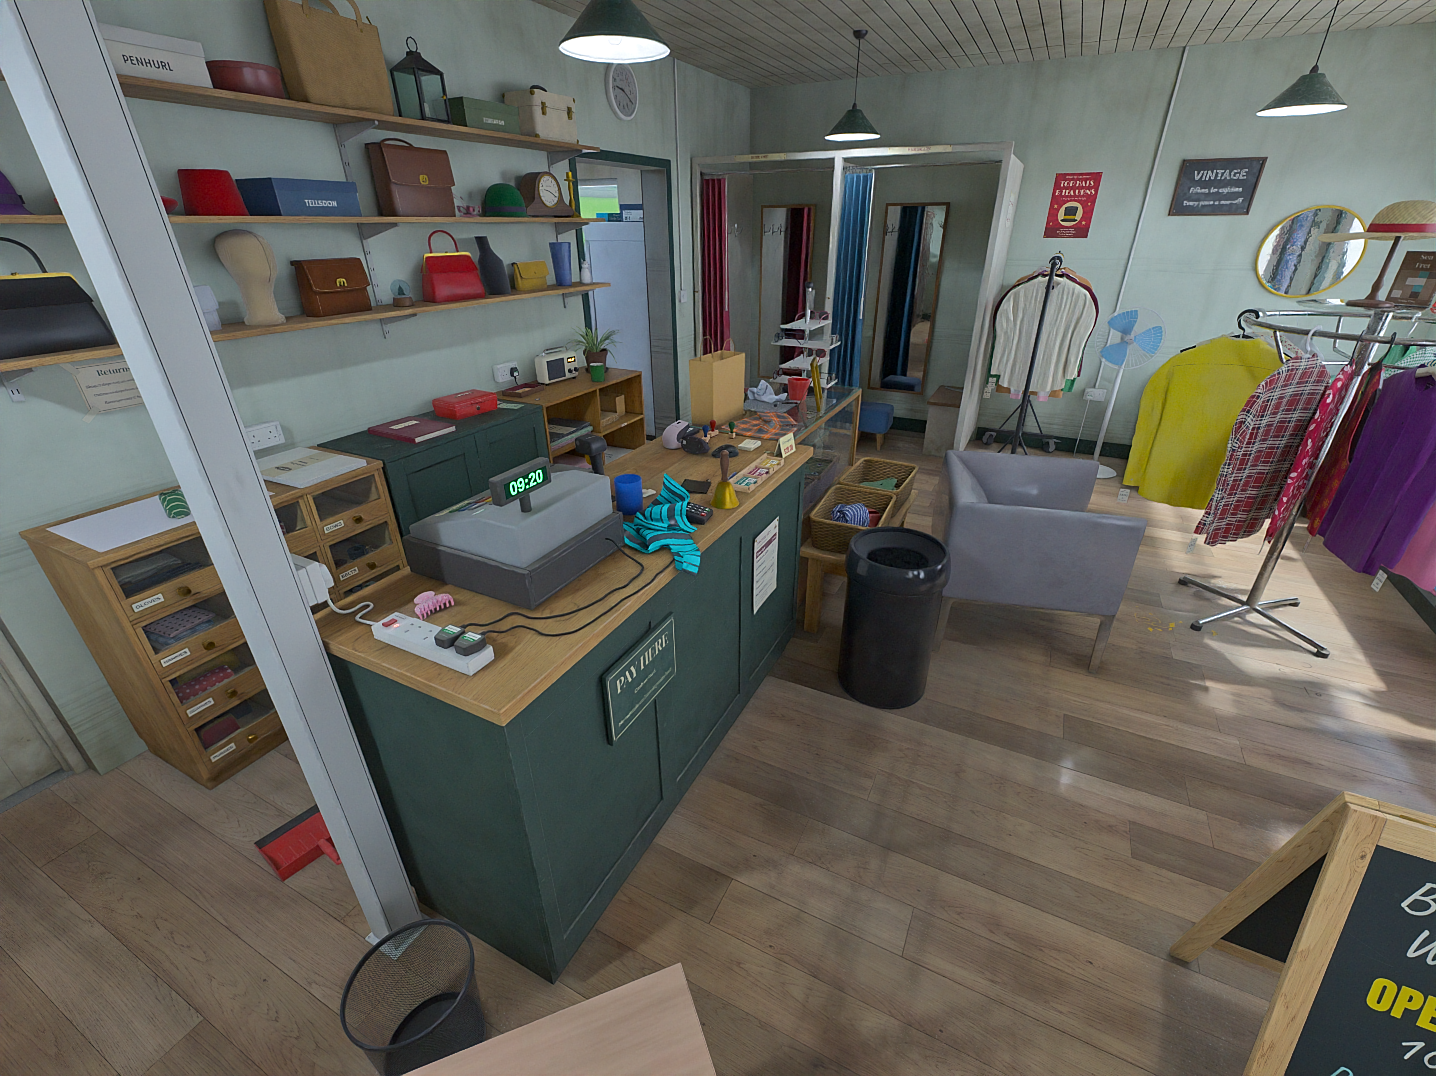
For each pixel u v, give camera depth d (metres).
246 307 2.196
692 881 1.837
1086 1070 1.425
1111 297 4.683
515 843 1.333
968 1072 1.423
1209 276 4.383
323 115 2.234
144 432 2.109
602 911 1.747
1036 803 2.078
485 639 1.219
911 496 3.273
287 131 2.302
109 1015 1.531
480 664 1.209
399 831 1.604
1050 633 2.935
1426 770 2.198
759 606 2.282
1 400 1.804
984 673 2.676
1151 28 3.615
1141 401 2.928
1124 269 4.580
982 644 2.860
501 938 1.590
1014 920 1.731
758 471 2.132
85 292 1.805
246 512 1.118
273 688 1.285
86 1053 1.461
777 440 2.483
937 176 4.864
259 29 2.166
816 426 2.710
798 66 4.468
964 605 3.151
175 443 1.036
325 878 1.849
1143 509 4.189
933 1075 1.418
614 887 1.699
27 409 1.854
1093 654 2.638
